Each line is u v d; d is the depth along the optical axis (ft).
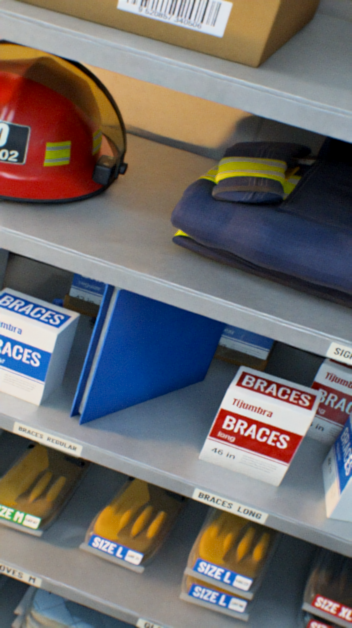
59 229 3.989
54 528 5.491
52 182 4.198
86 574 5.239
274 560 5.645
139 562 5.228
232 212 3.777
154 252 3.989
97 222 4.127
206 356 4.965
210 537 5.172
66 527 5.518
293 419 4.218
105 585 5.199
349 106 3.209
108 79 5.103
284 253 3.685
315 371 5.464
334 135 3.218
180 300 3.815
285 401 4.246
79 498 5.752
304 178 4.091
